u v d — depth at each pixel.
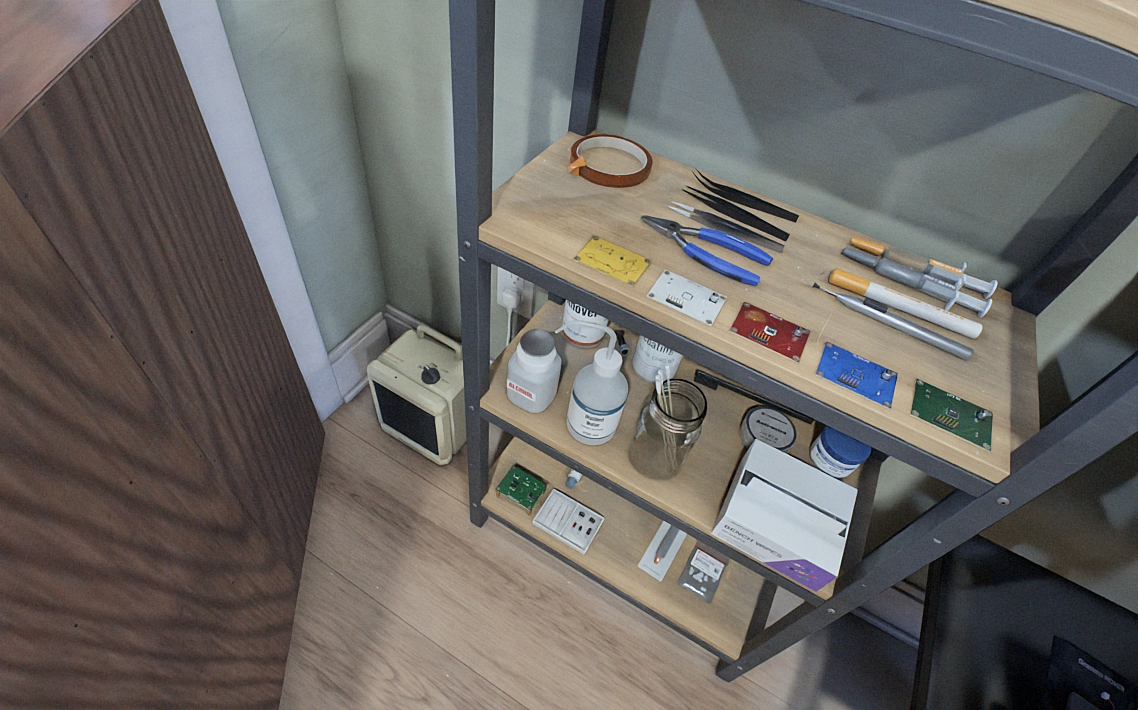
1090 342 0.548
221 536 0.665
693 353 0.485
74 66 0.424
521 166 0.785
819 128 0.557
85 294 0.437
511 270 0.539
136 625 0.490
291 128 0.799
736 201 0.594
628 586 0.890
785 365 0.449
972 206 0.529
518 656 0.915
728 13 0.534
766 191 0.626
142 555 0.504
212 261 0.659
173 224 0.572
